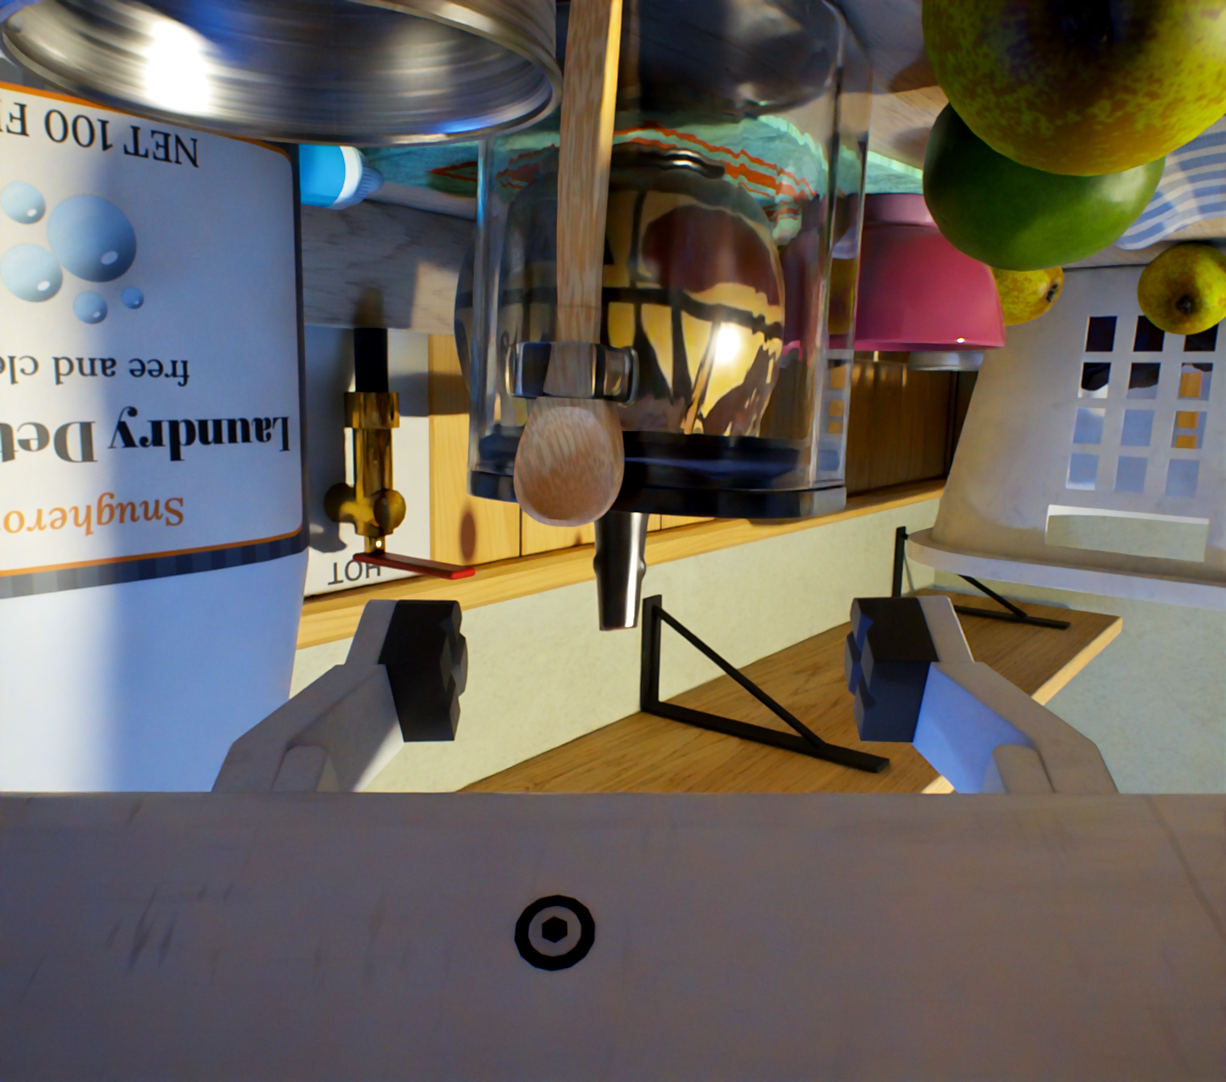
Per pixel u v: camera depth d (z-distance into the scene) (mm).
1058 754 127
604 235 233
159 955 101
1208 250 622
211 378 274
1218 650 1246
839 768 752
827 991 95
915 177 437
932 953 98
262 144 282
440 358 628
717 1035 92
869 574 1260
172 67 171
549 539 733
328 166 382
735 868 107
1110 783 124
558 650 773
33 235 236
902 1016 93
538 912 103
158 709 276
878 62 294
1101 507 759
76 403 248
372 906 104
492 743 724
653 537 818
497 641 716
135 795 119
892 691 148
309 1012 96
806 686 954
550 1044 92
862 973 97
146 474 263
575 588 782
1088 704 1347
